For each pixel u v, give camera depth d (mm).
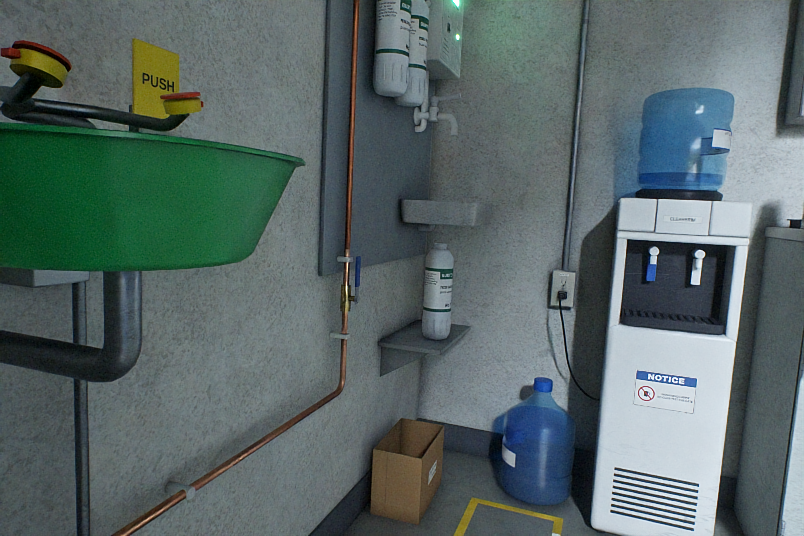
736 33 1621
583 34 1749
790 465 1294
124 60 722
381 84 1344
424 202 1636
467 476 1860
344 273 1319
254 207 454
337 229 1306
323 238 1249
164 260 401
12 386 619
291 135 1111
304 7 1117
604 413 1516
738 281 1374
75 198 353
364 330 1544
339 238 1320
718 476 1429
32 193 349
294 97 1110
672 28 1679
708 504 1440
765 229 1632
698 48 1659
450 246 1991
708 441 1427
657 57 1700
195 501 929
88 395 714
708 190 1449
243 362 1023
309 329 1248
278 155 442
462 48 1913
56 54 394
